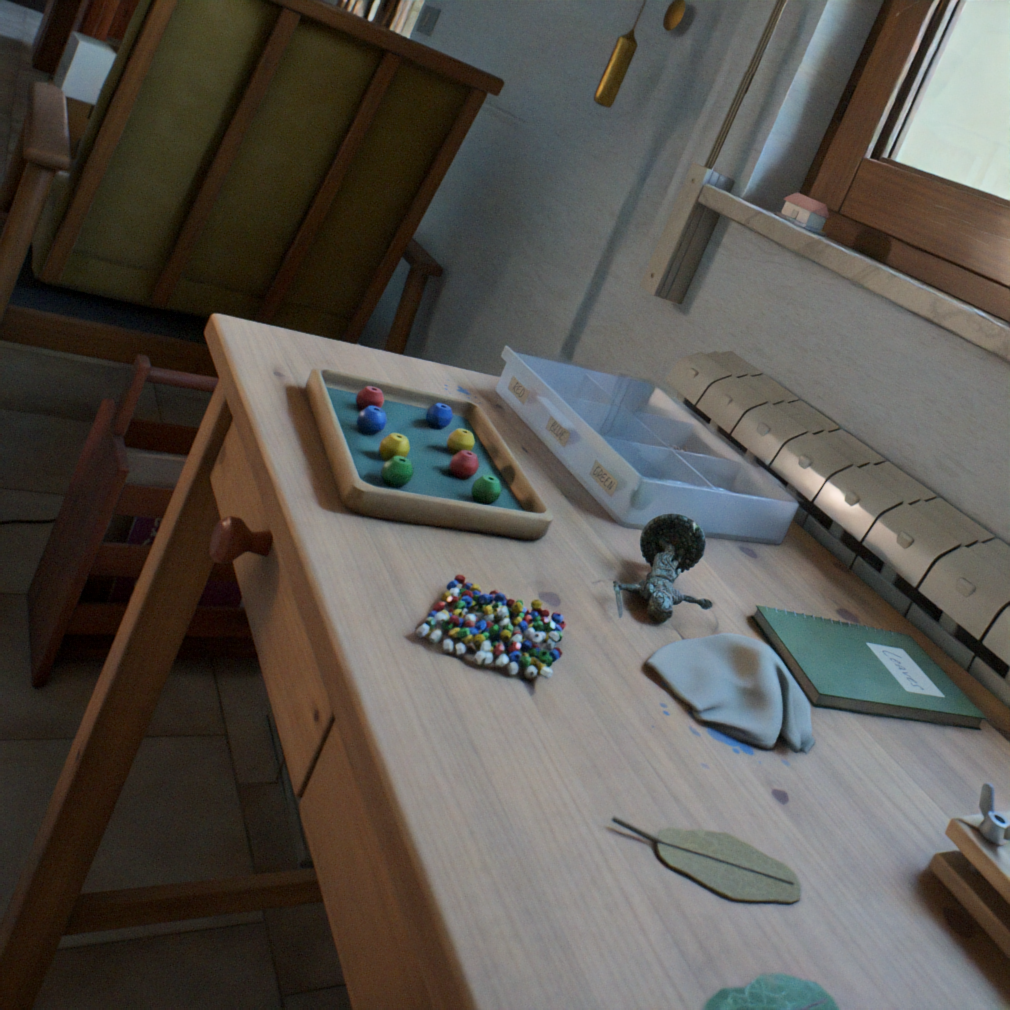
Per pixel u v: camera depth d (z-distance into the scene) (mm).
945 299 1048
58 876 874
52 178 1681
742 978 395
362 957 450
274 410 718
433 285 2177
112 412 1447
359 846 480
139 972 1042
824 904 458
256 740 1422
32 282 1837
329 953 1154
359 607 527
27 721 1286
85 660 1430
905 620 854
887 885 491
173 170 1784
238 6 1699
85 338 1757
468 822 413
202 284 1928
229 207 1866
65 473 1857
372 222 2008
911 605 943
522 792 444
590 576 678
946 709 692
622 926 394
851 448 1067
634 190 1667
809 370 1242
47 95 2044
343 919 472
